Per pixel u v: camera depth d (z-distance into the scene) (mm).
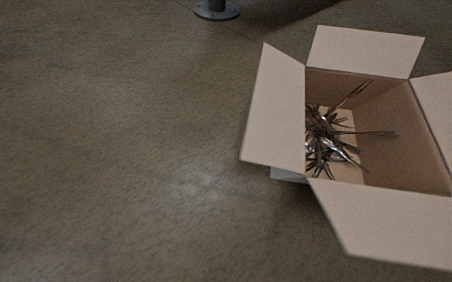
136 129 402
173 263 280
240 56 553
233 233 305
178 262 281
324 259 292
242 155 182
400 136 306
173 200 328
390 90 351
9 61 494
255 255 291
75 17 621
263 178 357
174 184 343
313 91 398
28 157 357
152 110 431
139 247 289
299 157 221
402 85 327
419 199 198
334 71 327
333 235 311
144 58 527
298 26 660
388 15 737
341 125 428
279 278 277
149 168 357
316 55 320
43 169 346
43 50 525
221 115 433
